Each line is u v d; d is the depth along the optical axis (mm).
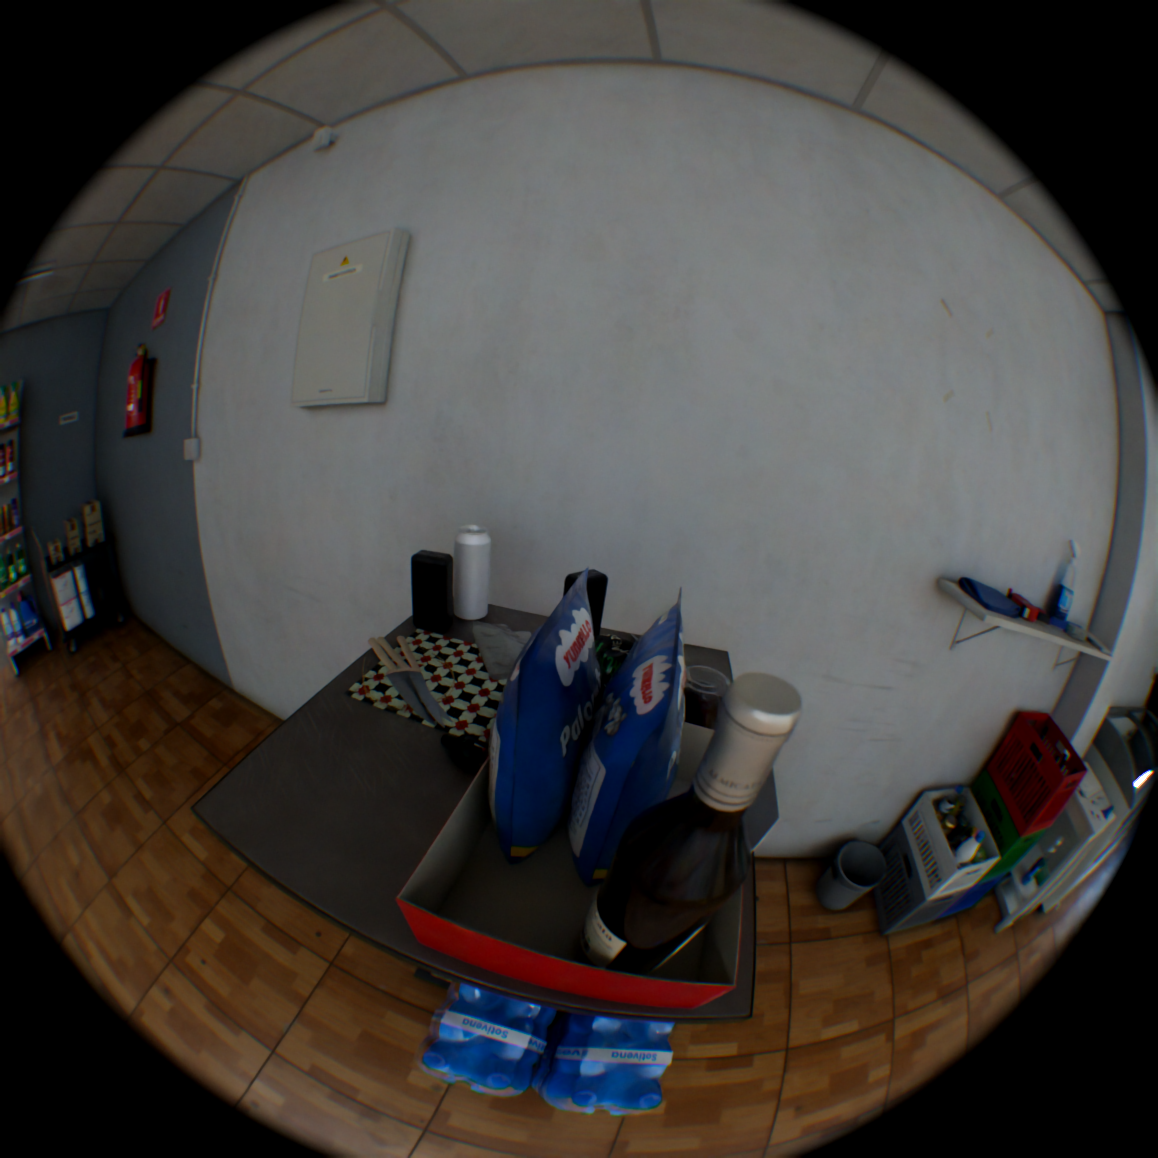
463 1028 295
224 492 1243
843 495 803
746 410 802
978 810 775
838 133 390
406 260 827
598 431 896
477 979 223
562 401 890
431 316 875
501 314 844
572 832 318
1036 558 642
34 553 1094
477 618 804
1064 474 511
